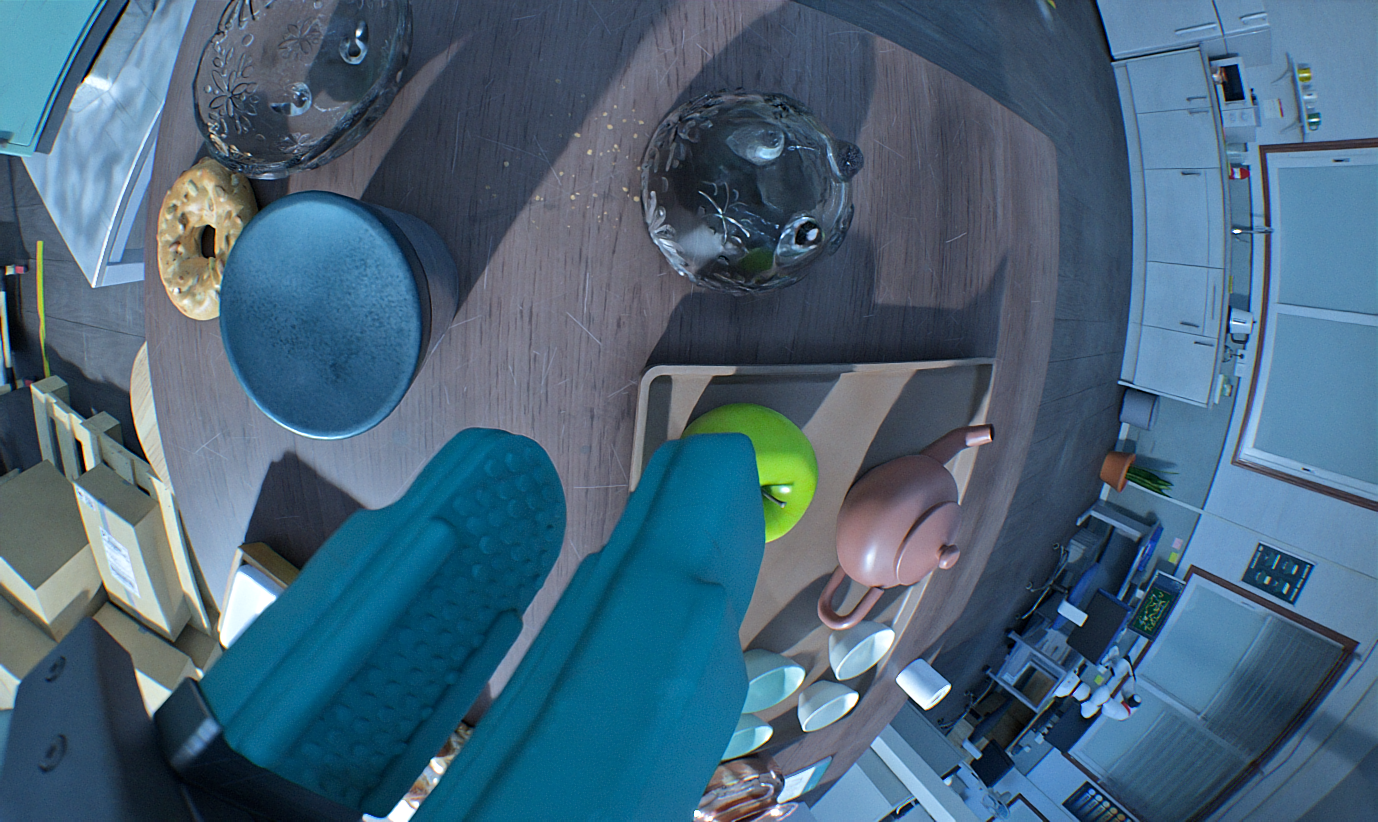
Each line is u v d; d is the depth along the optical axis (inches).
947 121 12.07
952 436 10.77
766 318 11.20
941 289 12.42
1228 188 31.35
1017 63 50.23
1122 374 70.40
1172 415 56.03
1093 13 61.13
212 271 7.49
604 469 10.75
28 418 23.30
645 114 10.20
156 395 8.10
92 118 8.49
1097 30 61.35
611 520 10.91
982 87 48.08
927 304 12.33
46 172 7.76
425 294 5.73
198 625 27.87
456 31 9.19
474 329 9.91
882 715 15.95
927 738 40.44
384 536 2.10
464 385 9.96
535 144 9.81
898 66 11.51
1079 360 60.64
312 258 5.02
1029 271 13.64
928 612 14.70
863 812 31.72
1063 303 56.62
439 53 9.17
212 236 8.34
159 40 9.14
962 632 62.86
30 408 23.55
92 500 19.43
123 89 8.90
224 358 8.65
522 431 10.30
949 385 12.71
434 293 6.43
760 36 10.57
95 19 5.82
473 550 2.44
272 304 4.94
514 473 2.92
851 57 11.14
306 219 4.96
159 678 16.24
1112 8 54.93
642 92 10.14
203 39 7.53
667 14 10.07
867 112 11.36
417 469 9.89
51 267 24.88
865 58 11.24
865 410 11.95
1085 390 63.15
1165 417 58.74
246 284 4.83
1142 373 61.64
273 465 9.10
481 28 9.29
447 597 2.21
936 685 12.90
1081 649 41.71
